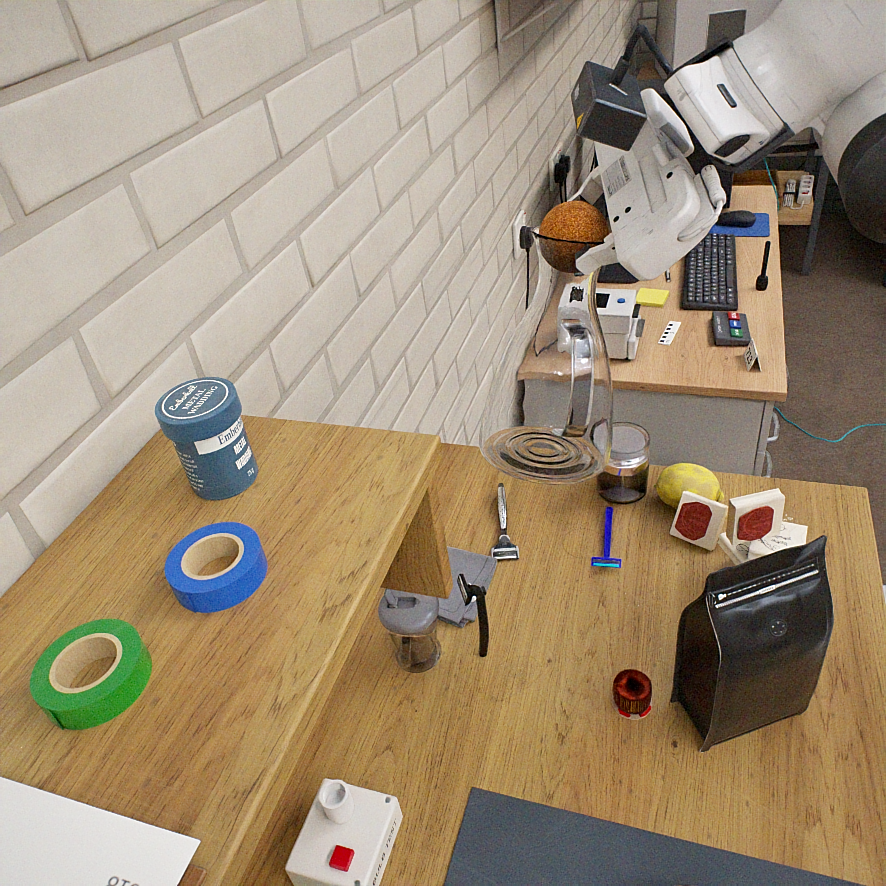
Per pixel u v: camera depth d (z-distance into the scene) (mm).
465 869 793
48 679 430
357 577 489
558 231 687
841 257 3591
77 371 566
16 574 532
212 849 362
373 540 514
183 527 547
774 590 761
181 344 681
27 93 506
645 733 891
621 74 599
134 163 605
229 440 543
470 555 1128
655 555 1104
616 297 1784
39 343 535
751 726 856
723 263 2081
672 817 813
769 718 856
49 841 370
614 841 798
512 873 785
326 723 951
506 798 847
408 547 669
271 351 826
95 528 557
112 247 590
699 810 815
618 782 849
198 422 519
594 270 682
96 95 558
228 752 402
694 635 832
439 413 1387
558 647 999
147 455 622
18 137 500
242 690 431
